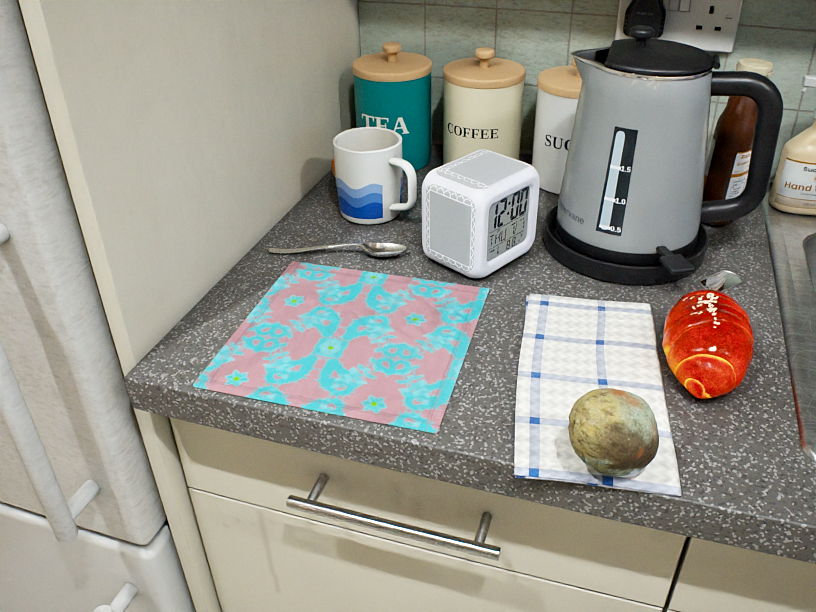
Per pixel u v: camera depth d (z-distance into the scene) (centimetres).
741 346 61.5
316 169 99.3
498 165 77.6
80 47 54.5
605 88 71.4
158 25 62.8
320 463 70.1
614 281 77.5
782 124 94.3
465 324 71.9
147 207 65.6
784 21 87.9
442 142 110.6
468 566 71.5
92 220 59.6
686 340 62.5
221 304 75.7
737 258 81.8
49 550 87.4
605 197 75.0
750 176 75.5
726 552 60.1
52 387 68.8
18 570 93.5
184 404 65.4
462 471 58.8
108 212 60.7
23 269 61.0
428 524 70.0
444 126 98.9
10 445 77.1
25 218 57.6
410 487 67.9
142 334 68.0
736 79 70.7
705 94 70.6
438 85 106.2
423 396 63.2
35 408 71.7
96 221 59.6
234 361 67.6
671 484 54.3
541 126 93.3
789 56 89.7
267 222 88.2
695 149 72.6
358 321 72.6
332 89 100.0
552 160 93.8
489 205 73.4
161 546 82.3
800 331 69.7
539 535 66.0
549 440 58.2
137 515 77.2
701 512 53.4
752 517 52.1
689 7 89.8
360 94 97.8
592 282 78.1
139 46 60.9
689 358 61.7
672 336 64.1
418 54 101.3
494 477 58.1
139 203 64.4
